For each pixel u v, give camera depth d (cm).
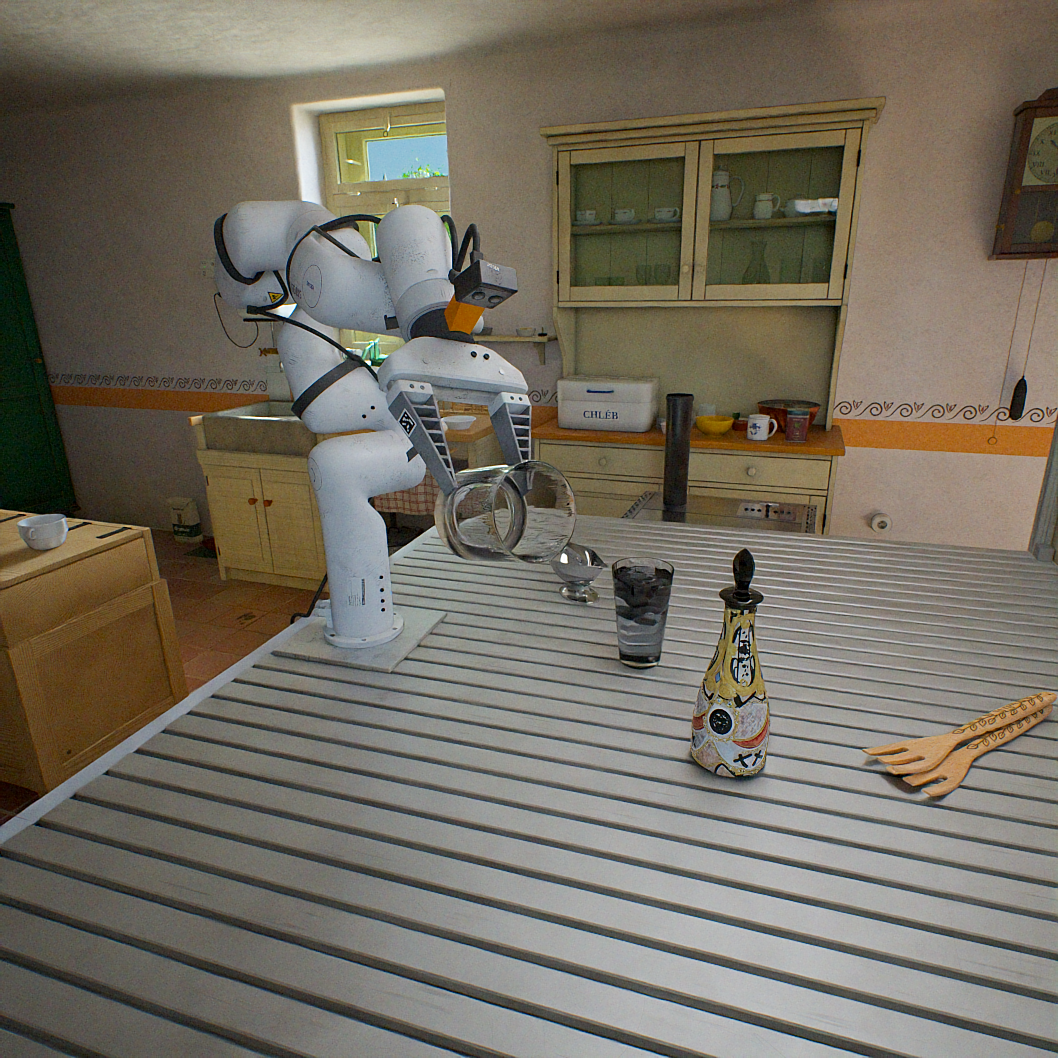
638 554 148.9
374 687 101.3
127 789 80.4
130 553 223.1
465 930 62.1
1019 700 90.0
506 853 70.6
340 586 108.3
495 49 299.6
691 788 80.4
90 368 436.5
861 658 106.3
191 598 354.3
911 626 116.0
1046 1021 53.8
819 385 301.0
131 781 83.3
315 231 77.7
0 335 416.3
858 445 304.3
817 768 82.3
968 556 145.3
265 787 80.4
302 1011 55.3
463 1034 53.5
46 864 70.6
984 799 77.0
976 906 63.8
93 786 81.0
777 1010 54.9
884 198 274.4
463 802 77.6
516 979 57.7
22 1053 52.6
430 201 355.2
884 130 267.8
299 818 76.4
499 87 308.5
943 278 275.9
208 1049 52.7
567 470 301.7
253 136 353.8
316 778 81.8
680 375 318.9
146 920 63.6
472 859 70.5
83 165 392.7
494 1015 54.8
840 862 68.9
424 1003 55.8
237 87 345.5
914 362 287.9
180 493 443.2
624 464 292.5
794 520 219.3
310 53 303.7
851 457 306.8
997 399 282.2
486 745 87.5
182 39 284.8
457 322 67.3
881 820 74.5
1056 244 250.8
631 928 62.1
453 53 304.8
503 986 57.1
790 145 256.2
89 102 373.9
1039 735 87.9
